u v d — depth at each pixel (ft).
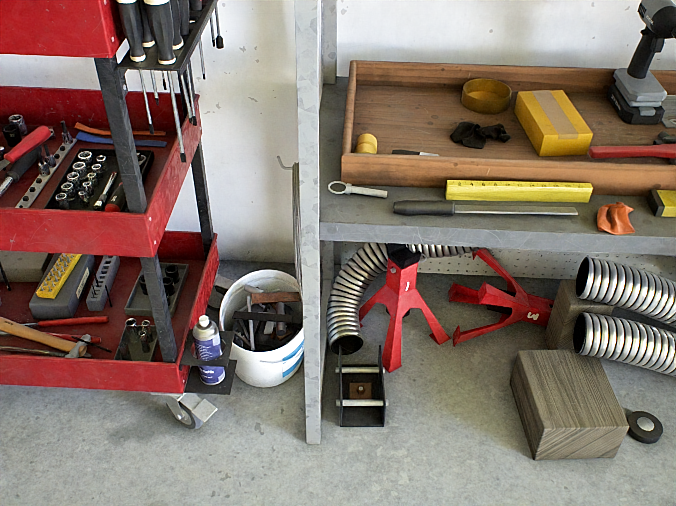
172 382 4.712
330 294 5.707
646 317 6.009
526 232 3.648
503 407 5.267
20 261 5.565
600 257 5.899
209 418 5.162
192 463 4.873
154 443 4.994
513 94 4.742
